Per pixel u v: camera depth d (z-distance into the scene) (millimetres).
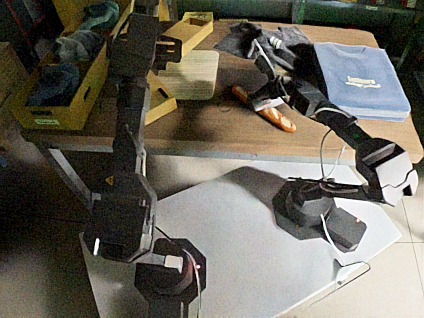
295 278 781
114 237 403
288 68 1000
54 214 1576
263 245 841
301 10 1933
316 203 824
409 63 2327
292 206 835
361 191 522
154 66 636
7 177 1729
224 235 862
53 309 1272
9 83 1830
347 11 2327
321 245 833
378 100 833
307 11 2380
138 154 429
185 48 1052
